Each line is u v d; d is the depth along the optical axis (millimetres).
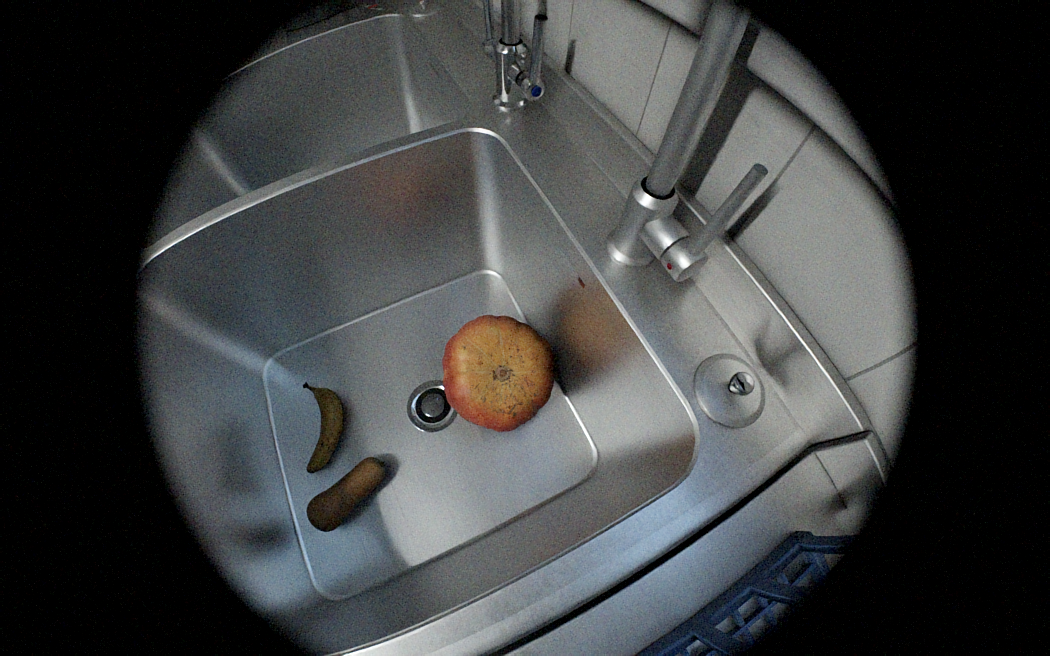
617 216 375
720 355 301
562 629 218
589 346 428
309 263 492
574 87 382
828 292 226
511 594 225
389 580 465
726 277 298
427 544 491
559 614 220
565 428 571
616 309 334
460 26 576
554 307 488
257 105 632
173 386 369
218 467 393
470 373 484
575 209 377
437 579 341
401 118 825
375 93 744
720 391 284
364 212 469
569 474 541
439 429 564
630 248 328
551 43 399
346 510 473
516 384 499
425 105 734
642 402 358
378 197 460
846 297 214
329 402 546
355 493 478
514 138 427
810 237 224
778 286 266
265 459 499
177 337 409
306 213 425
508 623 216
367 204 461
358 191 438
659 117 306
